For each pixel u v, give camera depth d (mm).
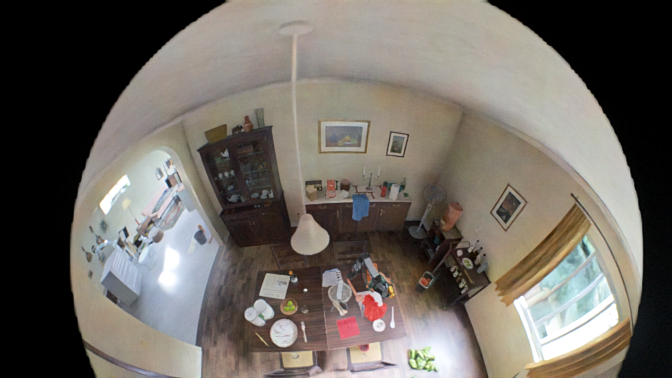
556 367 637
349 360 1547
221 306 2096
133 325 549
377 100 1653
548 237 998
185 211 3432
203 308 2003
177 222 3132
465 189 2245
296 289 1654
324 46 328
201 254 2616
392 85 1447
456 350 2029
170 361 935
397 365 1154
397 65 560
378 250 3060
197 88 348
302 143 2017
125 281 1254
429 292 2614
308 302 1585
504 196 1549
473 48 128
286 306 1520
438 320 2323
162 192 3313
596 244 412
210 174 1667
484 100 661
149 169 2491
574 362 423
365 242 1942
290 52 347
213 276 2378
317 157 2247
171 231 2910
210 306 2053
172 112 495
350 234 3243
